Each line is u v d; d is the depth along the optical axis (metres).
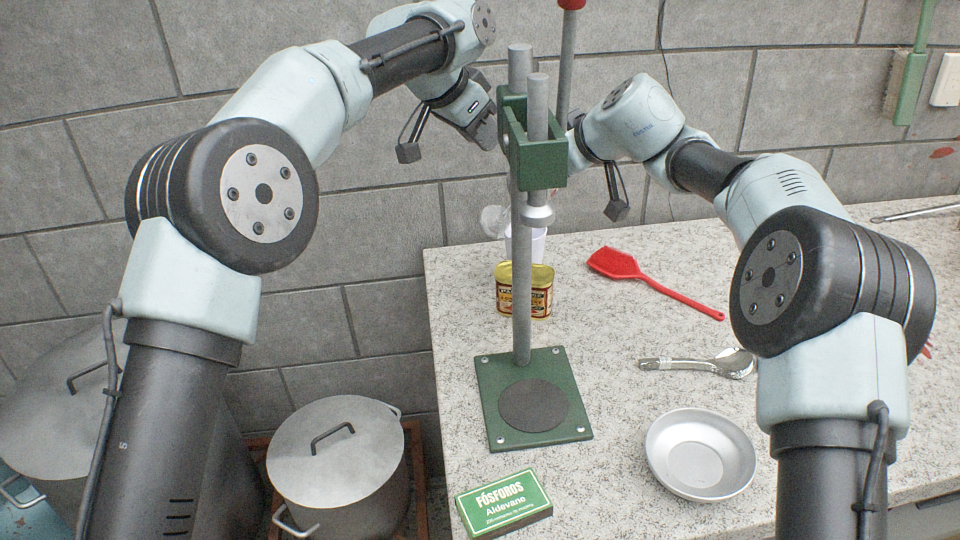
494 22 0.672
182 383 0.375
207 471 1.093
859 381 0.335
